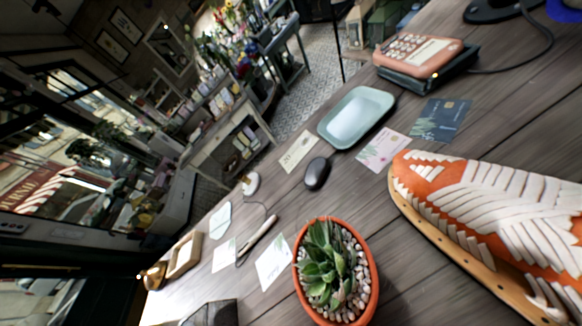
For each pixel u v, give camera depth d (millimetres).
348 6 2606
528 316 121
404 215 205
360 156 290
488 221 119
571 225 88
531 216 100
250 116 2166
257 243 335
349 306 145
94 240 1721
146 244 1976
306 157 373
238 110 1422
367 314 130
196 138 1560
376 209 233
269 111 2553
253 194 425
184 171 2868
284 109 2337
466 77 247
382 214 226
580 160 151
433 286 167
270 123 2387
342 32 2424
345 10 2624
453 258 157
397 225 209
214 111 1497
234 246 372
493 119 203
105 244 1779
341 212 262
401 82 303
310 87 2196
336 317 146
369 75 380
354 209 252
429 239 177
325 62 2286
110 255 1773
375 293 134
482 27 271
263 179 431
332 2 1064
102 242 1767
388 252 202
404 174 191
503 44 239
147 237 1987
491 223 118
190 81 3976
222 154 2927
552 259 94
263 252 315
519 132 184
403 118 276
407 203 200
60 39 2708
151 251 2136
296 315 228
